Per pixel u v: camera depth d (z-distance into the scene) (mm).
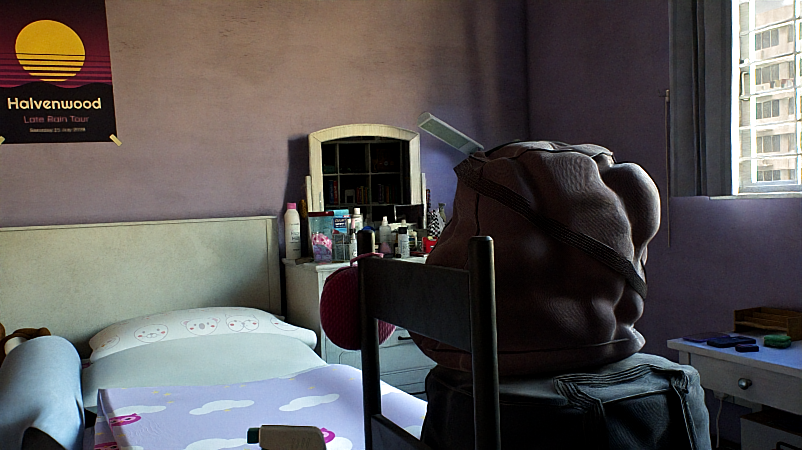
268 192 3132
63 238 2742
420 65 3434
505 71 3637
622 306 982
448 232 1024
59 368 1783
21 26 2726
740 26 2677
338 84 3260
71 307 2758
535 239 924
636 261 1007
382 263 993
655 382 917
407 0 3399
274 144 3140
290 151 3171
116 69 2867
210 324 2529
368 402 1068
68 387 1663
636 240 1004
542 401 851
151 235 2875
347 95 3279
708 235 2683
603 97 3171
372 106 3332
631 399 874
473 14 3552
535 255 919
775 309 2404
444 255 950
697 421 931
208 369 1932
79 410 1613
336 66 3255
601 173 998
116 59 2866
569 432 843
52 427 1413
